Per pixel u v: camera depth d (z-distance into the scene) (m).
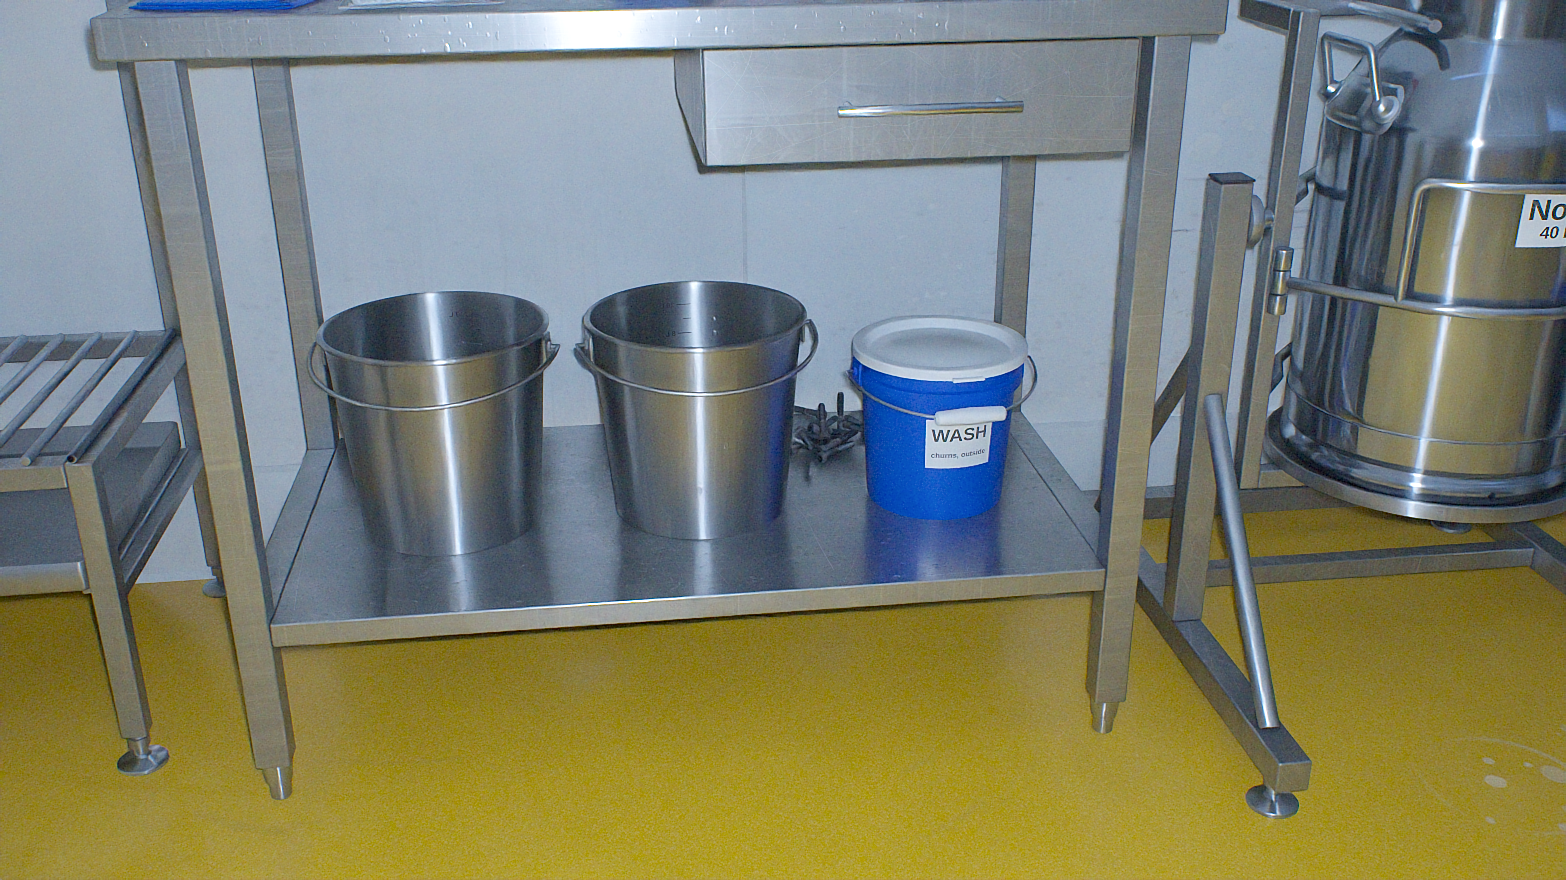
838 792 1.761
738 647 2.070
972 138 1.550
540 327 1.796
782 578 1.750
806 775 1.793
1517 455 1.740
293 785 1.784
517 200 2.135
